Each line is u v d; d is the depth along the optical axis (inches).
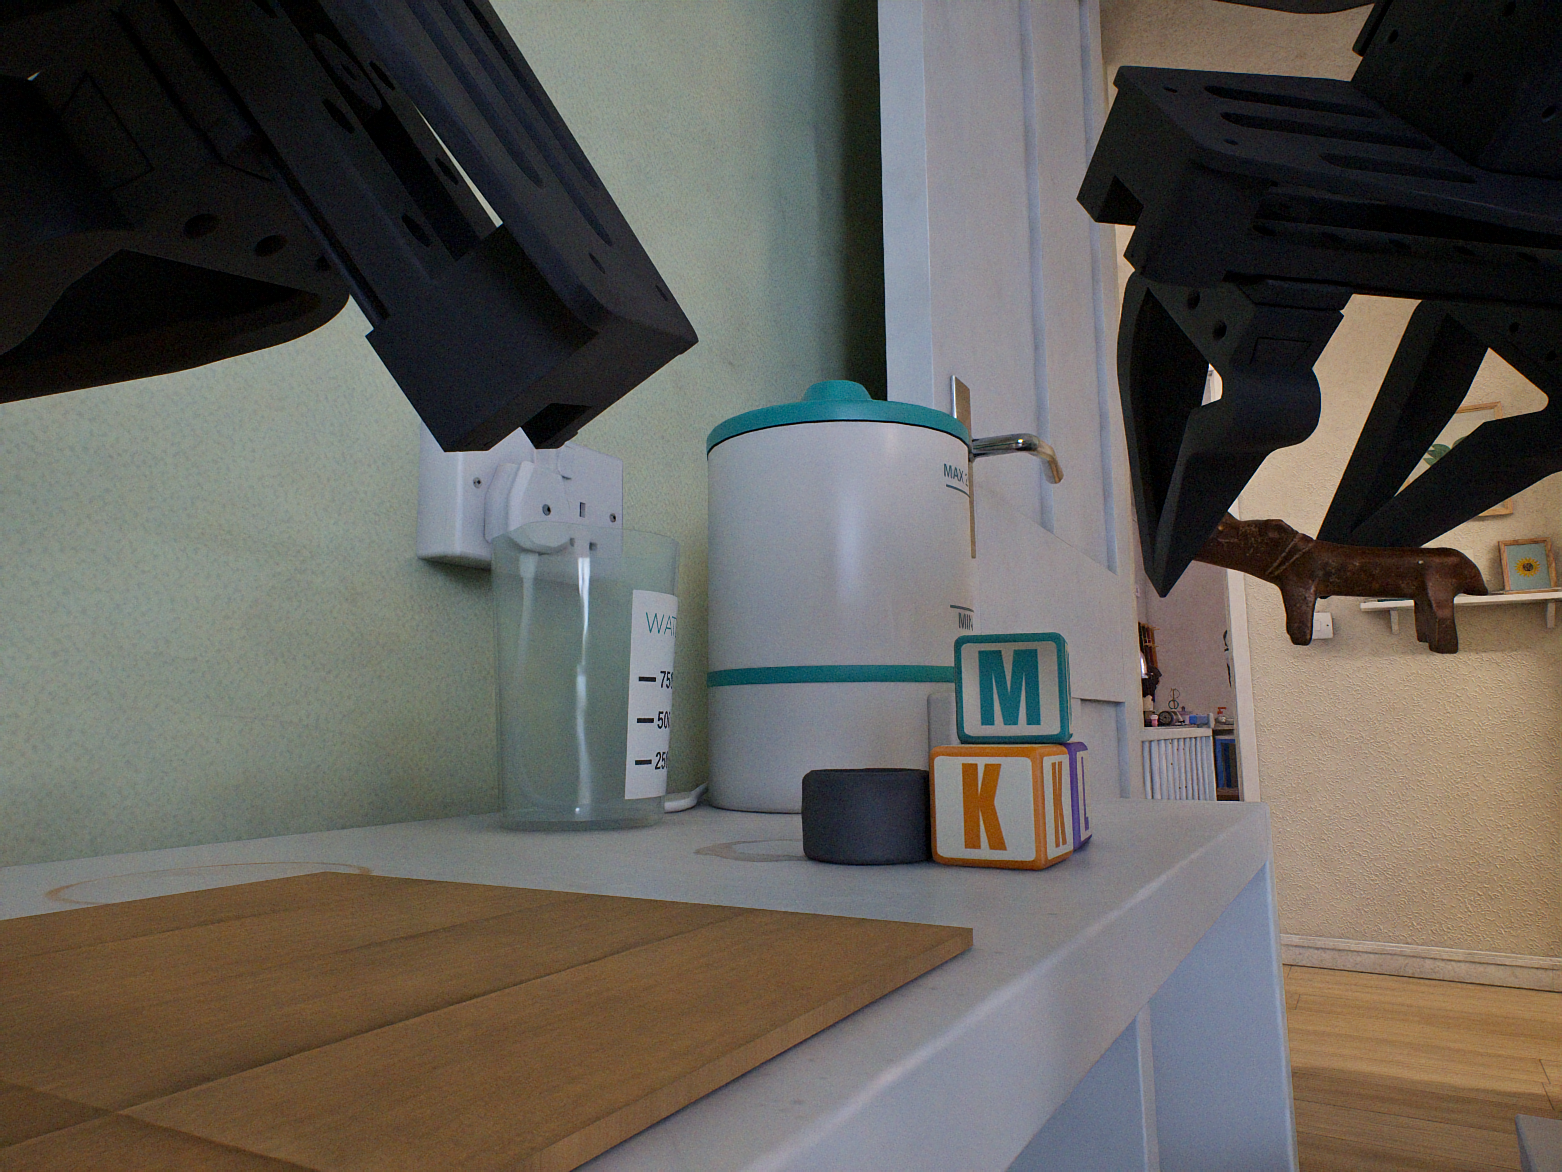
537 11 28.46
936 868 13.77
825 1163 5.05
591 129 30.10
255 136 4.43
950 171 36.25
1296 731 139.04
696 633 32.71
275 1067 5.48
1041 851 13.40
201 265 5.04
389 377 23.10
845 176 45.41
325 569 21.31
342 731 21.36
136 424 18.28
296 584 20.71
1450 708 131.02
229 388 19.83
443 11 4.74
